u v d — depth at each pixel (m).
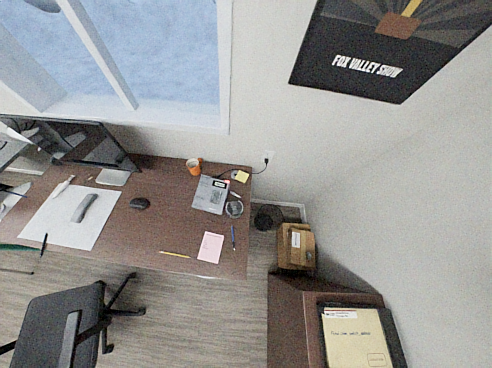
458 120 0.442
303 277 1.099
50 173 0.816
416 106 0.475
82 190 0.773
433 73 0.371
